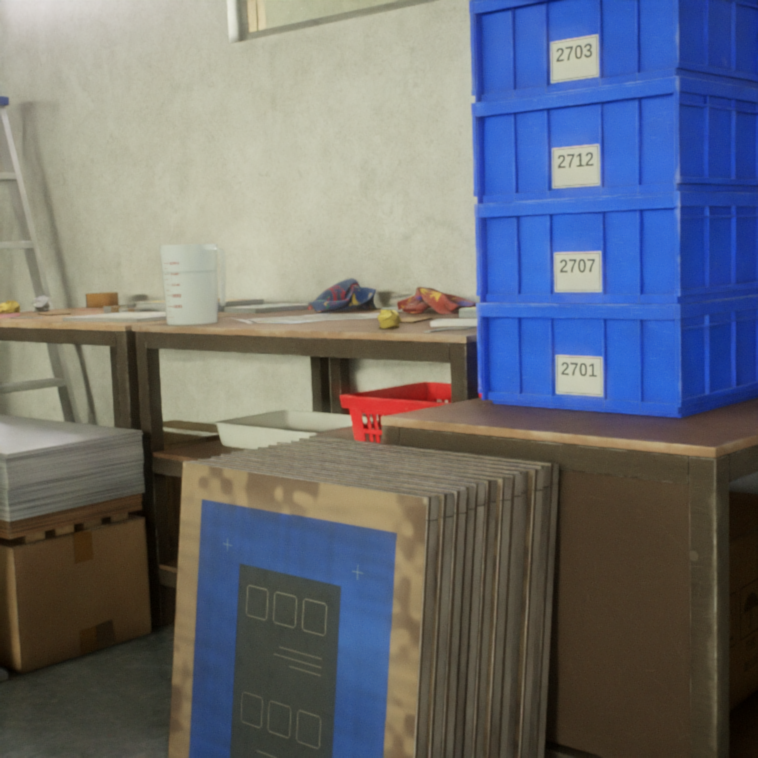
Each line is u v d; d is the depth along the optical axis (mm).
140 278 4124
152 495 2975
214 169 3810
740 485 2726
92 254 4296
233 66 3701
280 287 3665
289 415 3185
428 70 3198
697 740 1676
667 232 1862
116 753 2254
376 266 3395
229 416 3888
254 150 3678
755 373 2062
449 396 2882
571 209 1951
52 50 4328
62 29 4274
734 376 1991
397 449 1935
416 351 2353
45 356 4567
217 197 3815
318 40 3452
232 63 3703
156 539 2984
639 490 1701
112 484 2854
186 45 3837
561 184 1980
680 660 1685
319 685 1683
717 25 1899
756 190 2027
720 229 1940
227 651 1813
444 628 1591
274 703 1743
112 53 4097
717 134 1918
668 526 1676
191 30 3814
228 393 3879
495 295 2086
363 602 1631
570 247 1982
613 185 1916
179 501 3246
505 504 1675
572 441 1763
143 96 4009
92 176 4247
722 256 1950
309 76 3491
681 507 1659
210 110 3794
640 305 1884
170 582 2964
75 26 4221
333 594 1669
